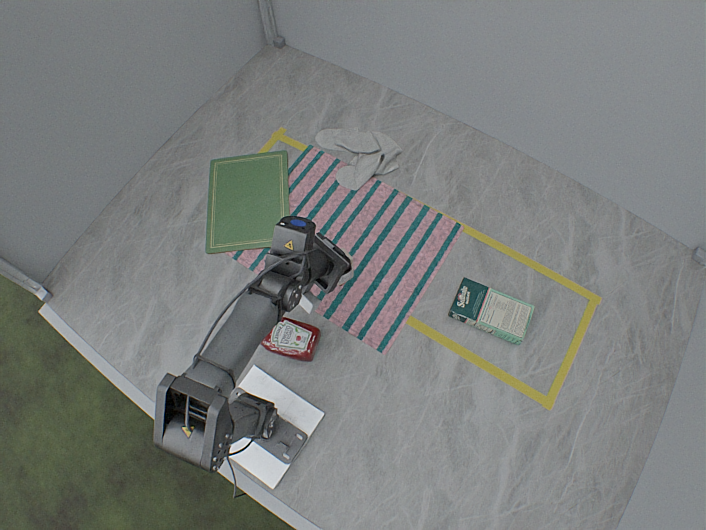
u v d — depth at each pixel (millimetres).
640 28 717
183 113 1239
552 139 1086
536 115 1056
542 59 916
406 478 876
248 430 710
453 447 897
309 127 1240
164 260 1088
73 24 791
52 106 855
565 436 894
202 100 1280
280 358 984
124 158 1130
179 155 1217
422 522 839
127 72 988
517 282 1039
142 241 1112
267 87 1309
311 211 1126
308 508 857
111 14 857
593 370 948
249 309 632
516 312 963
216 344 579
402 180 1160
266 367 977
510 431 905
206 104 1291
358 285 1044
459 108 1197
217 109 1281
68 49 815
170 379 520
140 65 1010
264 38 1364
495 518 835
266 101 1286
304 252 698
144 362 986
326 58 1336
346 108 1264
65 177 986
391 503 857
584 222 1099
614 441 882
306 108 1269
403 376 961
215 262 1082
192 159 1210
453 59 1067
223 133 1242
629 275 1036
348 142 1204
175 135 1248
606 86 868
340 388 955
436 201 1133
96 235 1124
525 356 968
